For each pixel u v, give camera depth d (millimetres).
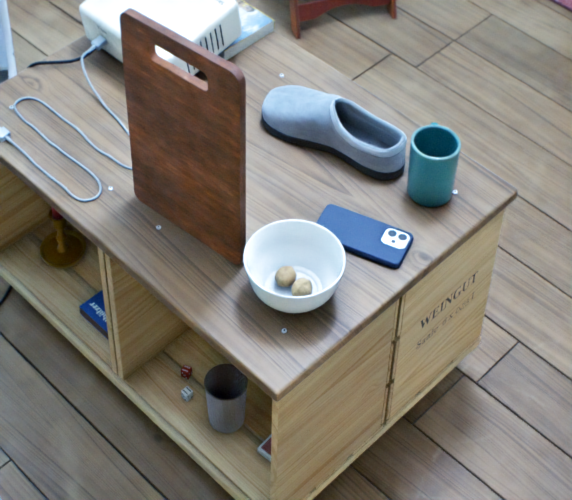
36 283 2206
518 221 2437
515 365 2193
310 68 2076
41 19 2920
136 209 1850
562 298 2299
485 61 2788
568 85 2730
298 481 1849
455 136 1806
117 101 2023
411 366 1947
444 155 1849
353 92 2031
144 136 1752
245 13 2147
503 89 2719
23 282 2209
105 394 2162
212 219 1746
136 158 1801
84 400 2154
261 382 1633
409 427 2106
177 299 1728
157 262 1776
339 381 1769
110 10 2041
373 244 1780
